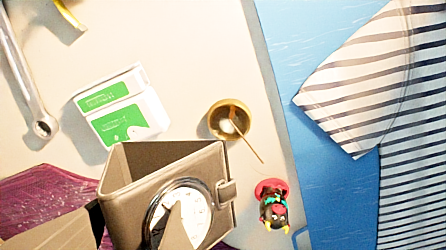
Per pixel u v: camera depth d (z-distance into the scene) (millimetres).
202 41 322
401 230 452
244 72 339
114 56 335
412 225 445
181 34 319
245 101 358
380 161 380
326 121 348
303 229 455
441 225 443
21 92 367
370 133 354
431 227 447
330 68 315
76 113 381
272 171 412
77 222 134
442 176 386
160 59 335
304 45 307
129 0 300
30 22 315
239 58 330
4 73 353
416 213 429
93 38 324
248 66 334
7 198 471
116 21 313
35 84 360
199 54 330
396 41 291
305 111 343
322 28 296
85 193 440
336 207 432
